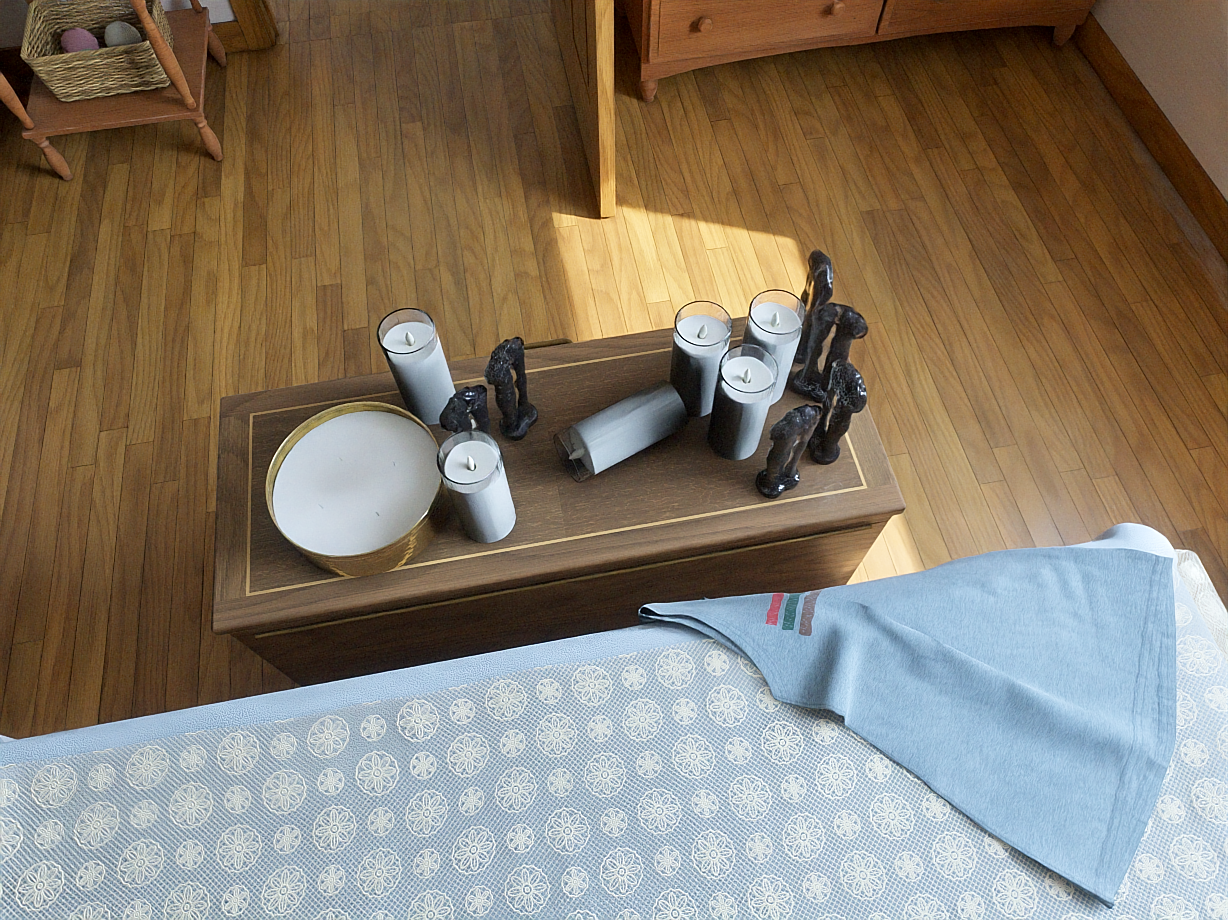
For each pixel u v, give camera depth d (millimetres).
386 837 825
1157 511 1695
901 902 798
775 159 2165
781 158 2166
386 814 830
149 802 840
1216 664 888
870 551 1656
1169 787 846
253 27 2313
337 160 2167
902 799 837
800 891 802
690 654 908
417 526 1086
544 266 1999
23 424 1797
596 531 1154
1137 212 2076
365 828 827
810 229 2052
